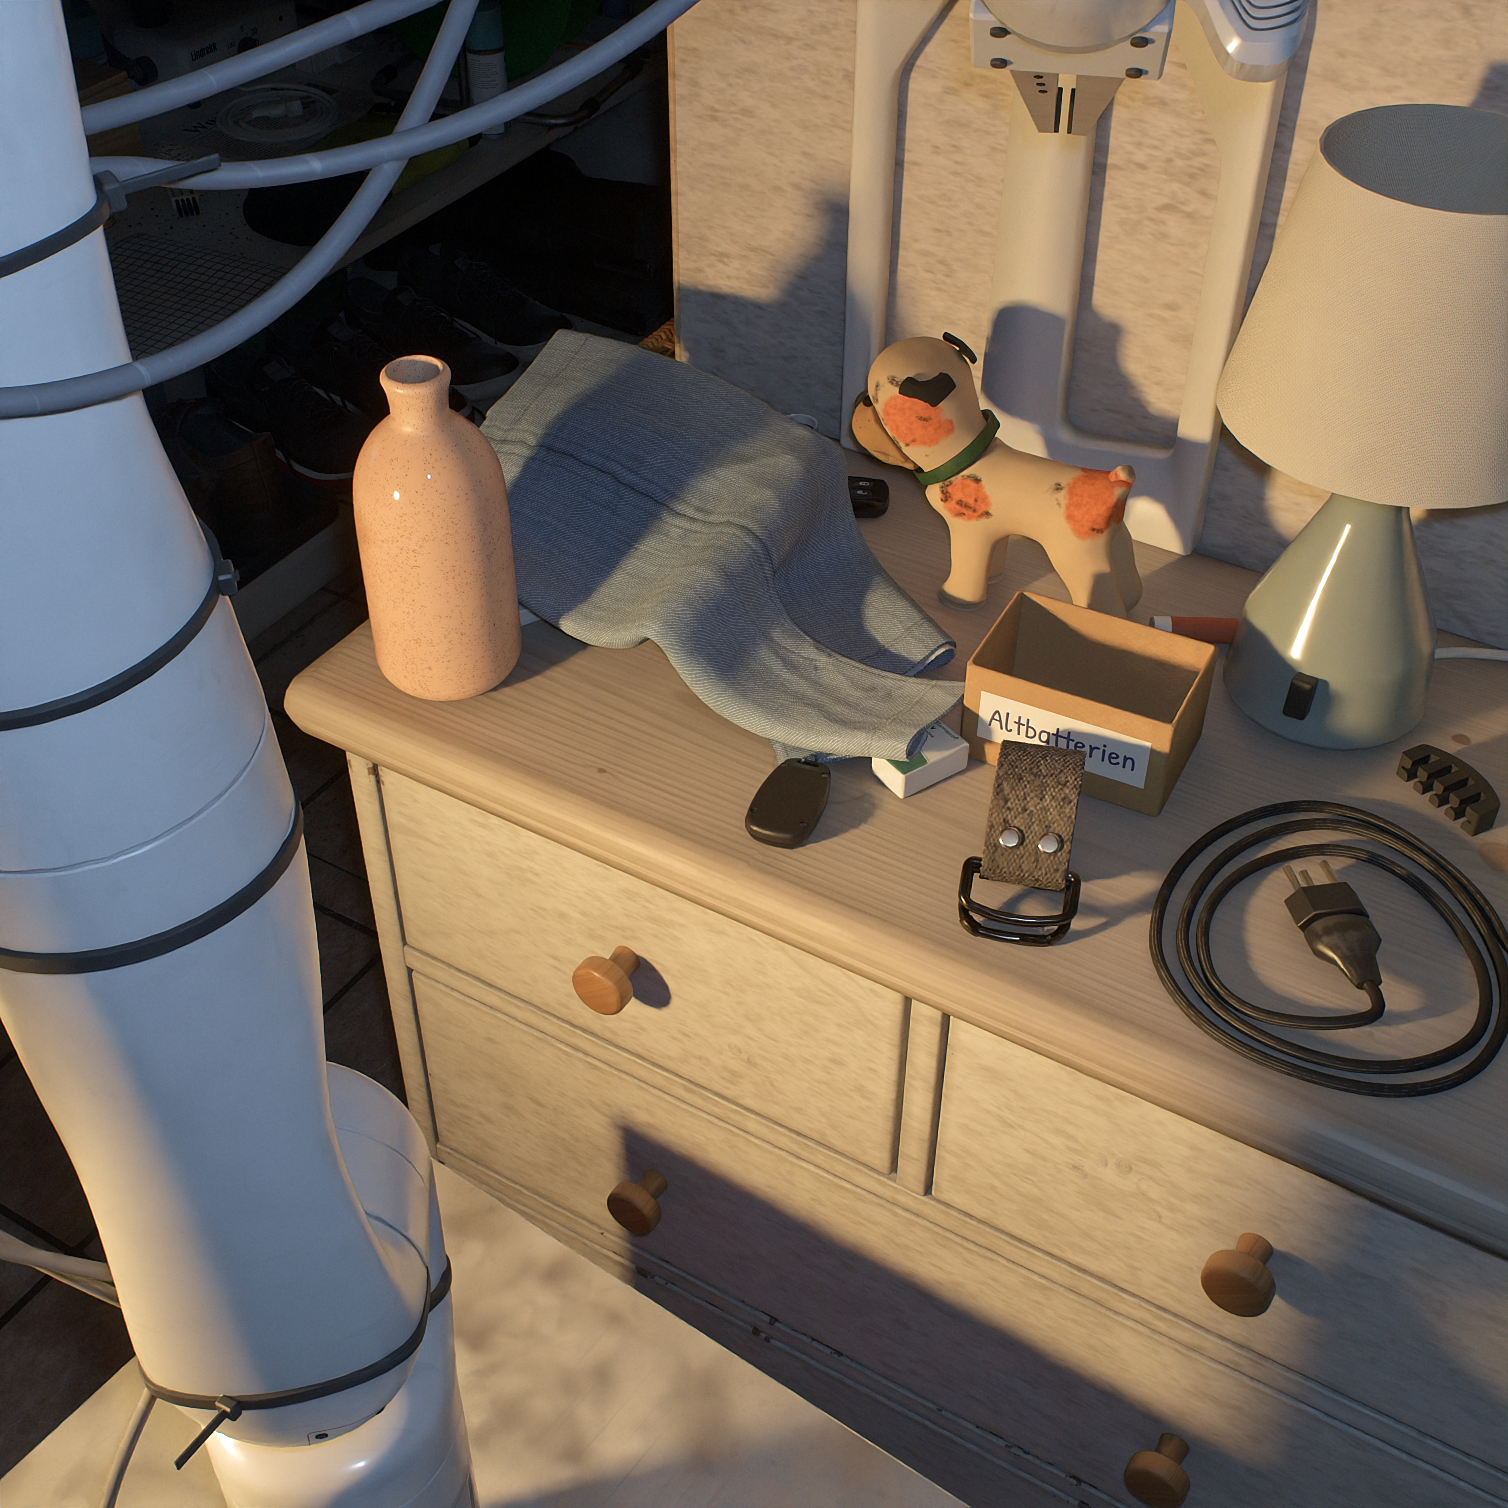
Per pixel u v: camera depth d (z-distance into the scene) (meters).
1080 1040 0.874
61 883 0.449
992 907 0.926
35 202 0.360
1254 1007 0.868
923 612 1.081
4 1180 1.627
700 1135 1.131
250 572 2.111
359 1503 0.670
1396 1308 0.896
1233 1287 0.900
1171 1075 0.856
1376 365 0.850
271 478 2.121
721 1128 1.115
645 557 1.067
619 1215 1.171
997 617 1.103
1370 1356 0.925
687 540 1.064
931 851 0.955
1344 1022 0.858
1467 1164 0.811
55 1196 1.615
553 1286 0.954
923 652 1.054
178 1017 0.487
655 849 0.963
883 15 1.052
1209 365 1.068
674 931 1.030
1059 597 1.118
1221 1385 1.001
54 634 0.411
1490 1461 0.922
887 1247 1.094
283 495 2.149
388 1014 1.769
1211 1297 0.912
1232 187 1.003
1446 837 0.964
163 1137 0.515
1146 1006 0.878
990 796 0.987
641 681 1.058
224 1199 0.535
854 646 1.071
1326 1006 0.878
